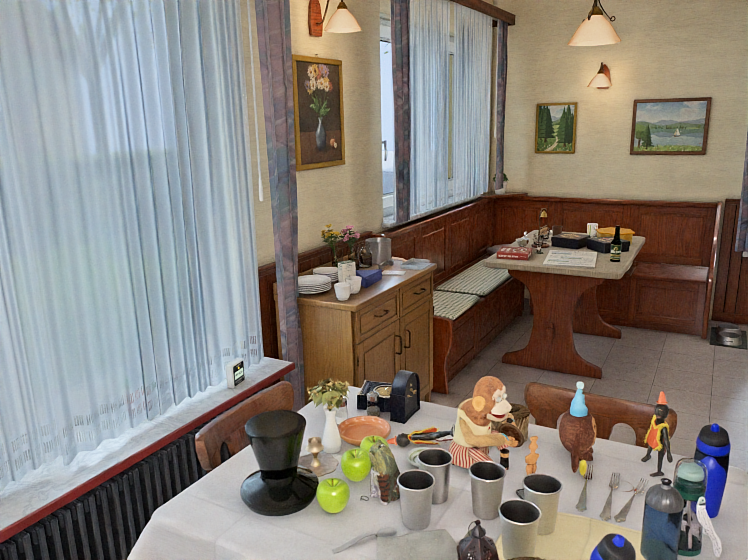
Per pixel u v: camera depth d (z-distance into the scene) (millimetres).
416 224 4287
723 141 4850
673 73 4907
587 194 5428
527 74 5439
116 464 2045
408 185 3852
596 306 4835
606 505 1509
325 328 2942
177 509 1544
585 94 5251
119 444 2174
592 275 3771
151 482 2321
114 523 2167
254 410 2025
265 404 2055
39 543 1905
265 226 3010
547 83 5376
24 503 1846
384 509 1524
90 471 2008
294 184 2861
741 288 5007
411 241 4301
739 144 4804
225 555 1414
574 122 5327
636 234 5242
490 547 1198
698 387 3920
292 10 3023
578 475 1647
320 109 3286
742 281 4992
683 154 4987
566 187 5499
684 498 1314
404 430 1907
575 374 4145
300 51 3111
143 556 1528
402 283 3217
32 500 1860
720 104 4804
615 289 5015
